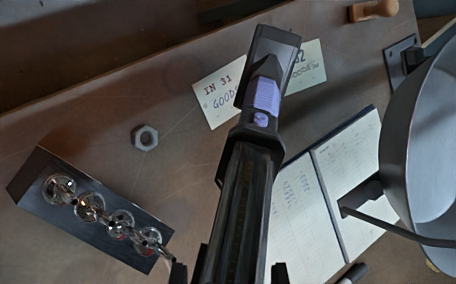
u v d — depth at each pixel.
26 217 0.511
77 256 0.547
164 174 0.601
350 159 0.775
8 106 1.266
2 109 1.259
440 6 1.254
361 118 0.782
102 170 0.555
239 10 1.354
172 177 0.608
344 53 0.766
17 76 1.273
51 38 1.313
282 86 0.470
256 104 0.391
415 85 0.423
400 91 0.458
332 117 0.763
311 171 0.736
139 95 0.573
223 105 0.641
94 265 0.559
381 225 0.405
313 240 0.751
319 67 0.735
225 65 0.639
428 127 0.519
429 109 0.517
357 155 0.784
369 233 0.819
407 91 0.436
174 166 0.608
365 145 0.793
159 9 1.487
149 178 0.590
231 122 0.652
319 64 0.735
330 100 0.757
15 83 1.271
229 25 0.646
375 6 0.736
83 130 0.538
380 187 0.464
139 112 0.575
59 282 0.538
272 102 0.402
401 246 0.897
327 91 0.751
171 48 0.599
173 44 1.453
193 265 0.637
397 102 0.449
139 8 1.450
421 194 0.522
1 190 0.495
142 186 0.585
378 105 0.824
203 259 0.277
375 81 0.814
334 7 0.744
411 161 0.507
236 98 0.477
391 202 0.469
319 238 0.758
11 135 0.496
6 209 0.499
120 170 0.567
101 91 0.546
